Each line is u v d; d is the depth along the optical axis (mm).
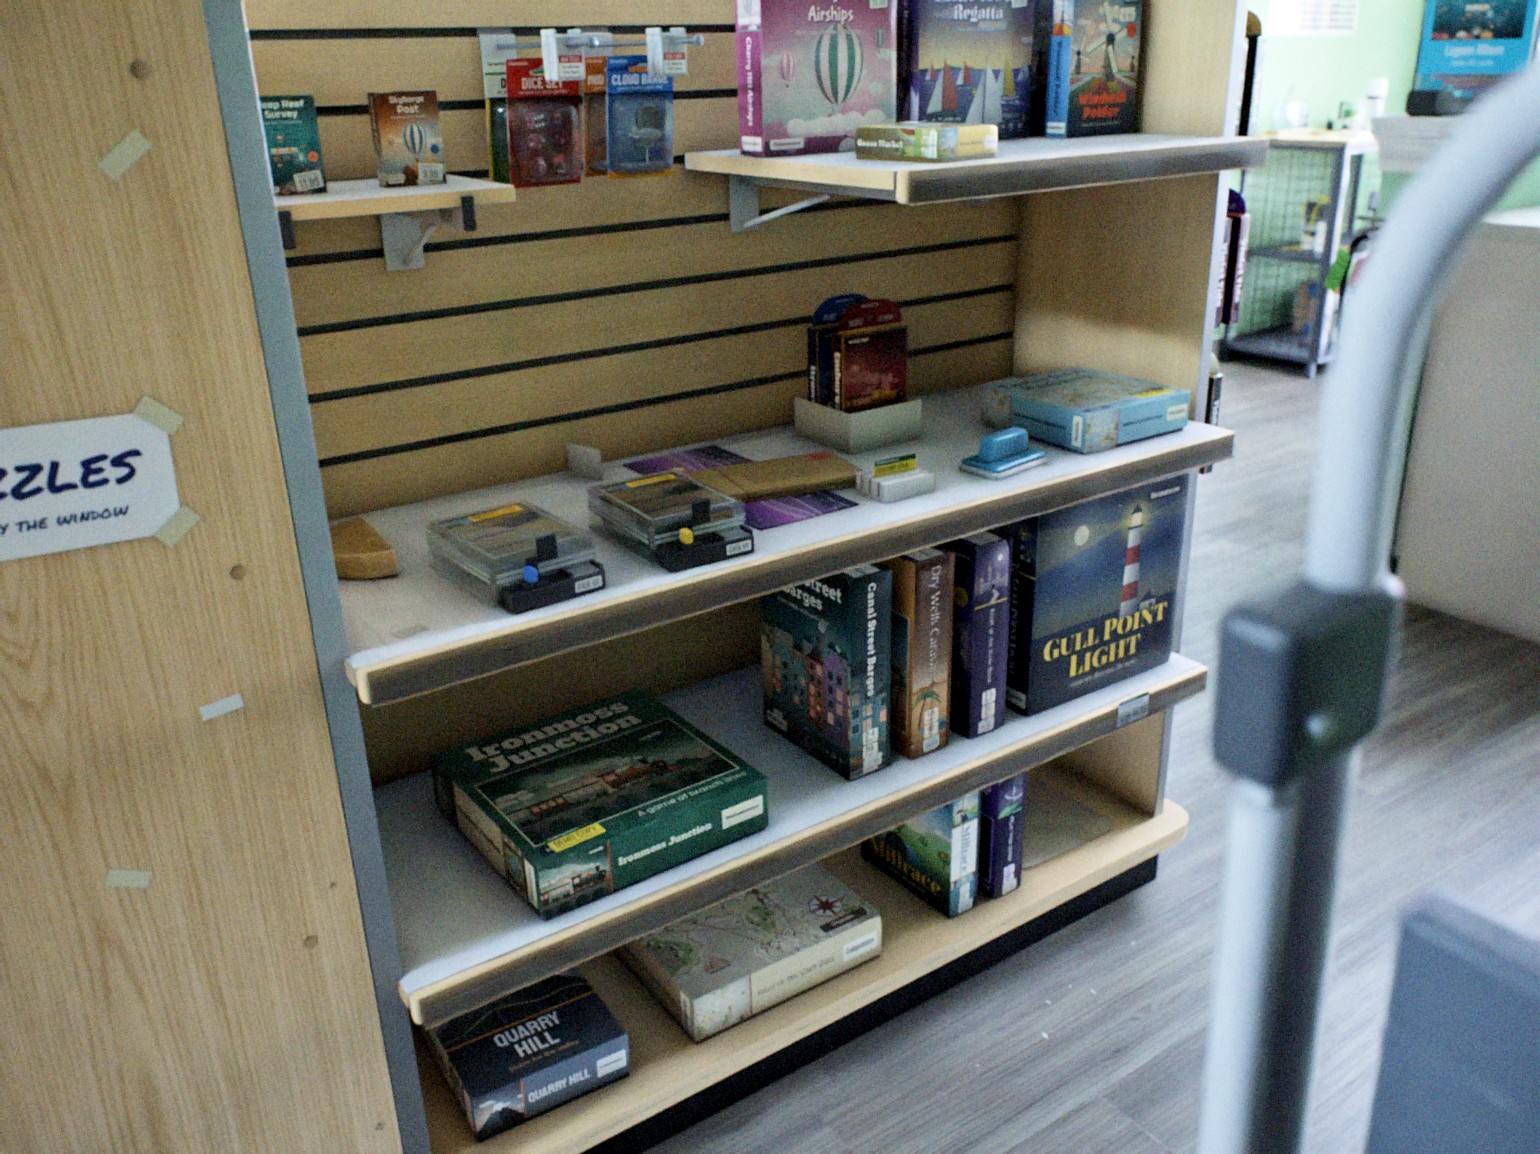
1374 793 2354
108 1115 1168
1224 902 445
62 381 971
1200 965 1927
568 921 1383
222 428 1047
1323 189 5640
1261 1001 449
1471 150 333
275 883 1194
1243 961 443
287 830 1185
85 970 1116
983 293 2030
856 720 1603
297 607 1128
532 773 1530
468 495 1594
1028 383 1826
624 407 1721
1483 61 2798
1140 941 1982
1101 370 1945
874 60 1569
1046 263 1985
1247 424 4636
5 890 1058
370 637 1206
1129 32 1715
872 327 1715
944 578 1609
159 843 1120
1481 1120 413
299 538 1110
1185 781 2408
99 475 1004
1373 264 365
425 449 1565
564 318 1618
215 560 1075
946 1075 1733
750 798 1504
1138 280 1849
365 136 1418
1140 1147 1612
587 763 1549
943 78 1624
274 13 1331
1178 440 1739
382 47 1400
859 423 1707
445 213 1330
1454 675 2780
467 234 1515
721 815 1484
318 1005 1259
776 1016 1666
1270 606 396
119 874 1107
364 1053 1306
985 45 1648
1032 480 1594
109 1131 1173
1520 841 2203
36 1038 1109
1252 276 5537
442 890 1440
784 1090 1715
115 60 930
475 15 1446
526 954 1332
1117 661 1851
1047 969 1927
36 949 1086
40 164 923
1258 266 5493
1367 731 421
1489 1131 411
